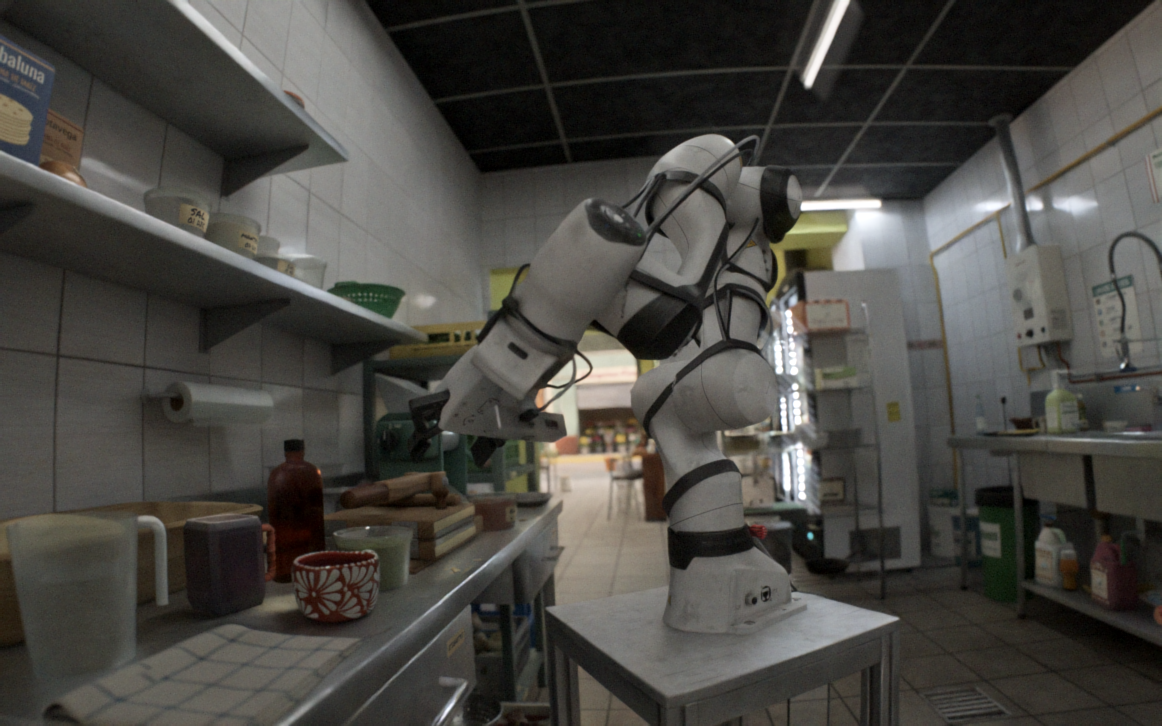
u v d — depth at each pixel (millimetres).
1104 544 2000
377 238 2173
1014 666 1983
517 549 1165
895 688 716
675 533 828
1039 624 2337
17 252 738
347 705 464
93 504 878
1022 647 2136
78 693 360
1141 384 2222
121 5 737
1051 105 2666
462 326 2026
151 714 358
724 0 2163
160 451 1055
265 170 1271
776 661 645
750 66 2639
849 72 2654
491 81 2710
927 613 2735
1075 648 2035
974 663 2075
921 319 4277
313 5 1670
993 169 3306
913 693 1923
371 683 513
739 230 908
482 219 3727
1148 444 1651
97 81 897
